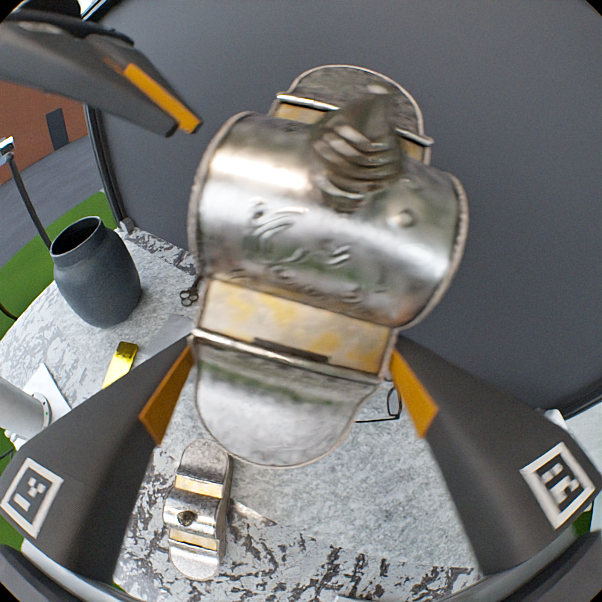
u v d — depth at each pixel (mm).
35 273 1406
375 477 331
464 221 56
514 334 321
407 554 232
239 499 288
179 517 179
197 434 346
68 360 366
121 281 394
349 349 85
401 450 364
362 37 154
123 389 62
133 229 673
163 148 393
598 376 236
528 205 196
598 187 115
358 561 230
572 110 86
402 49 149
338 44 171
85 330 422
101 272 341
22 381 291
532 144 148
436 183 58
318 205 55
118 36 53
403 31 131
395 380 85
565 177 143
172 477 290
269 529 262
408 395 73
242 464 327
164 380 70
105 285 357
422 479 327
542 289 246
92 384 353
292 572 213
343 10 132
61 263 284
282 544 247
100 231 334
